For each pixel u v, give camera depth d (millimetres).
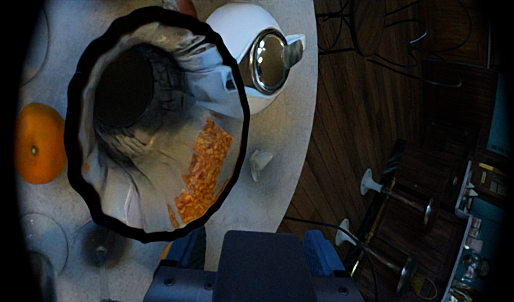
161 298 84
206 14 272
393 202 2646
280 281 67
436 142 3322
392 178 2706
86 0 190
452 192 2237
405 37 2457
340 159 2033
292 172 447
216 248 363
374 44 1108
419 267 2152
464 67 2580
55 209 209
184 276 96
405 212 2506
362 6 973
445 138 3257
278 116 389
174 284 91
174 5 246
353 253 2609
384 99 2389
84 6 191
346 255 2636
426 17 2564
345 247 2558
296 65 390
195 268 134
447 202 2222
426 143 3403
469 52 2410
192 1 257
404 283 1741
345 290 96
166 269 98
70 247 225
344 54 1728
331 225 725
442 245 2130
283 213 457
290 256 78
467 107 2897
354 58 1832
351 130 2050
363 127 2194
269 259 75
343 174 2132
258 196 400
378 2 1058
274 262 74
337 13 1026
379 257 2047
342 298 93
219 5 280
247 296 60
